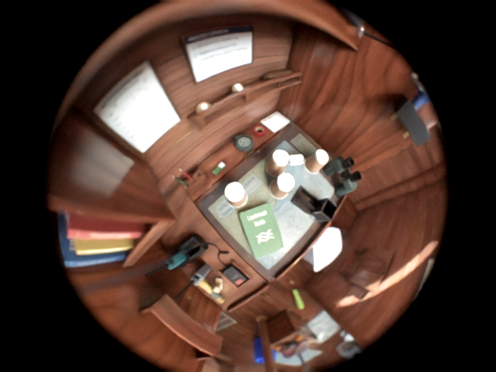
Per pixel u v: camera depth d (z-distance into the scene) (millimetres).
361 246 841
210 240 486
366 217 1078
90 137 79
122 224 173
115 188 121
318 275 1073
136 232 204
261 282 433
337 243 836
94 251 87
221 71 253
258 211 495
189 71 199
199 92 279
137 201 167
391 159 615
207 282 411
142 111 190
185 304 273
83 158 60
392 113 156
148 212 182
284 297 1061
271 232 472
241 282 407
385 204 840
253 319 958
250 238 466
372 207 1069
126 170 179
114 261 166
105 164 114
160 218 209
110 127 138
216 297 381
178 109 277
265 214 492
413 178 393
